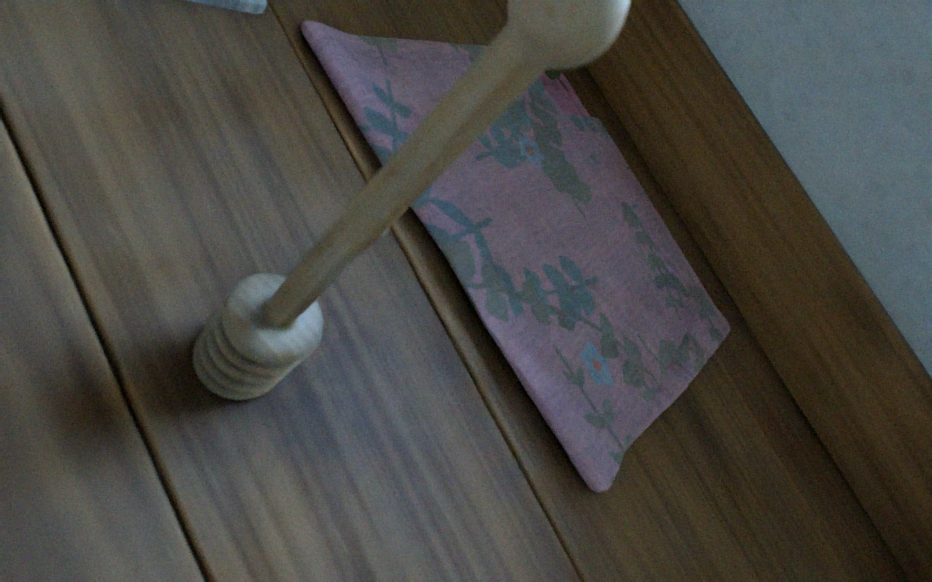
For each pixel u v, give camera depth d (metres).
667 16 0.333
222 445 0.111
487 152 0.227
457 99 0.060
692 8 0.341
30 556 0.085
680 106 0.341
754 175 0.324
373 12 0.228
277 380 0.115
